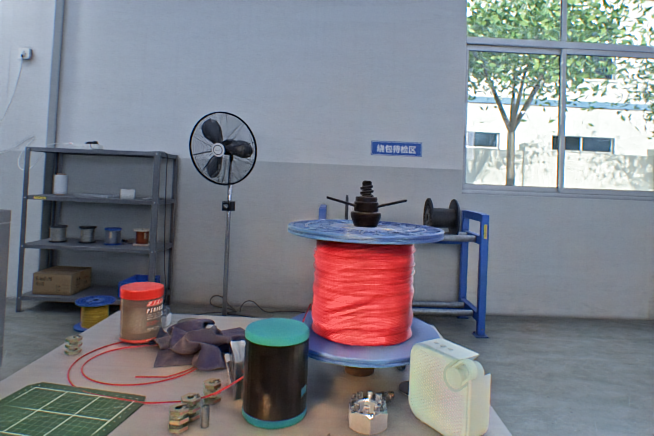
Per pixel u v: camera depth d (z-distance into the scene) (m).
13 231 3.478
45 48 3.525
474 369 0.507
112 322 0.889
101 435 0.498
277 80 3.644
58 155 3.592
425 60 3.654
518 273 3.603
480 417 0.513
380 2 3.668
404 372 0.712
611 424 1.953
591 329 3.319
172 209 3.585
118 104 3.633
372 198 0.705
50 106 3.536
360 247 0.642
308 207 3.613
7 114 3.507
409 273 0.677
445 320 3.431
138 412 0.555
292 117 3.635
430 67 3.652
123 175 3.615
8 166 3.494
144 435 0.506
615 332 3.266
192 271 3.593
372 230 0.662
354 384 0.662
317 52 3.652
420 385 0.565
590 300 3.598
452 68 3.653
